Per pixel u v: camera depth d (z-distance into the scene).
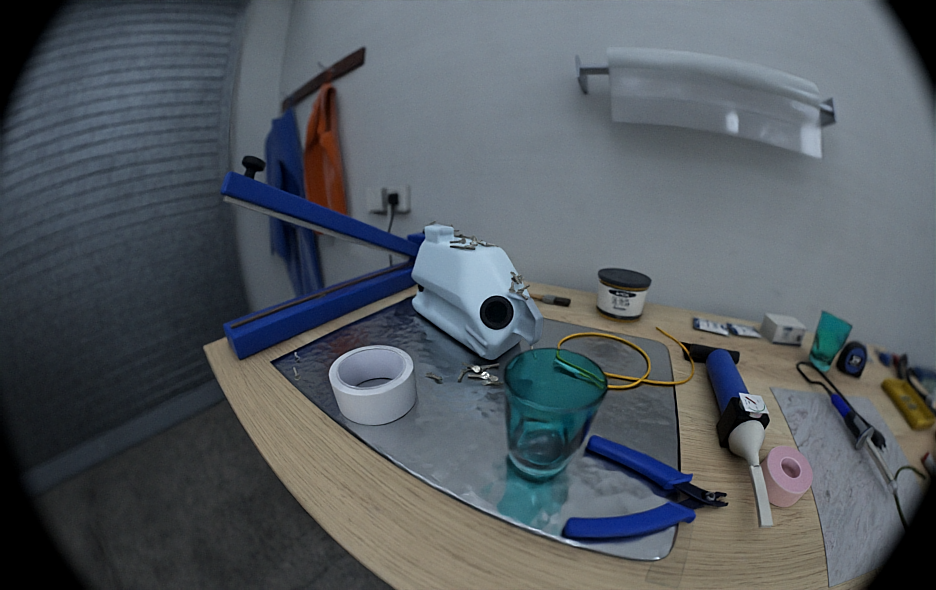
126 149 0.552
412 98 0.829
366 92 0.923
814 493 0.080
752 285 0.479
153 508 0.395
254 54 1.035
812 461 0.114
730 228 0.485
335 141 0.988
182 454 0.757
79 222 0.386
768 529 0.085
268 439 0.225
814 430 0.149
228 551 0.443
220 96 0.935
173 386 0.934
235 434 1.023
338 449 0.234
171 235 0.906
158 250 0.849
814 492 0.081
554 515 0.173
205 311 1.136
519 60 0.627
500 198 0.779
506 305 0.380
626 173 0.591
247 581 0.367
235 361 0.348
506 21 0.599
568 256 0.725
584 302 0.620
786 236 0.400
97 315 0.524
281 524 0.657
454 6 0.649
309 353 0.398
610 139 0.585
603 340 0.450
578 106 0.598
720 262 0.518
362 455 0.231
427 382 0.352
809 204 0.339
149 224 0.778
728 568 0.075
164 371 0.890
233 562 0.410
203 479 0.693
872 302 0.228
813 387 0.216
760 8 0.220
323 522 0.153
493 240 0.826
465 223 0.859
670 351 0.400
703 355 0.343
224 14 0.697
